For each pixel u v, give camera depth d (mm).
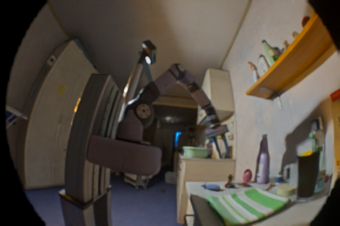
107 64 1904
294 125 387
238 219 140
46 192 429
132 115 303
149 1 802
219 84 1318
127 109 318
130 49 1564
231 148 1158
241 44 1001
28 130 402
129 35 1286
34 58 483
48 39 603
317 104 231
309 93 281
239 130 1054
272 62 396
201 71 1996
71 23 788
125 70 2121
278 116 530
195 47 1472
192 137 4211
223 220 151
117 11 871
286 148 421
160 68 2035
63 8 465
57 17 534
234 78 1247
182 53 1624
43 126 631
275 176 435
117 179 2037
